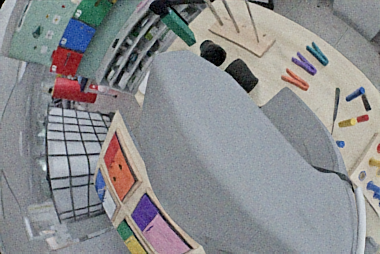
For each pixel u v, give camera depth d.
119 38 1.067
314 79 0.363
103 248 0.929
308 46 0.350
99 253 0.831
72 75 0.879
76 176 0.779
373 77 0.759
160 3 0.304
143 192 0.483
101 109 2.209
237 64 0.365
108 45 1.137
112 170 0.560
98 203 1.150
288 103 0.100
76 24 0.574
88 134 1.163
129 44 1.250
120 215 0.591
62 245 1.916
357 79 0.306
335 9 0.791
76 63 0.843
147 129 0.056
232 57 0.461
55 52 0.555
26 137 2.142
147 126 0.055
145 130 0.061
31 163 2.866
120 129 0.583
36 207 1.278
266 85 0.417
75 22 0.550
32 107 2.816
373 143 0.263
